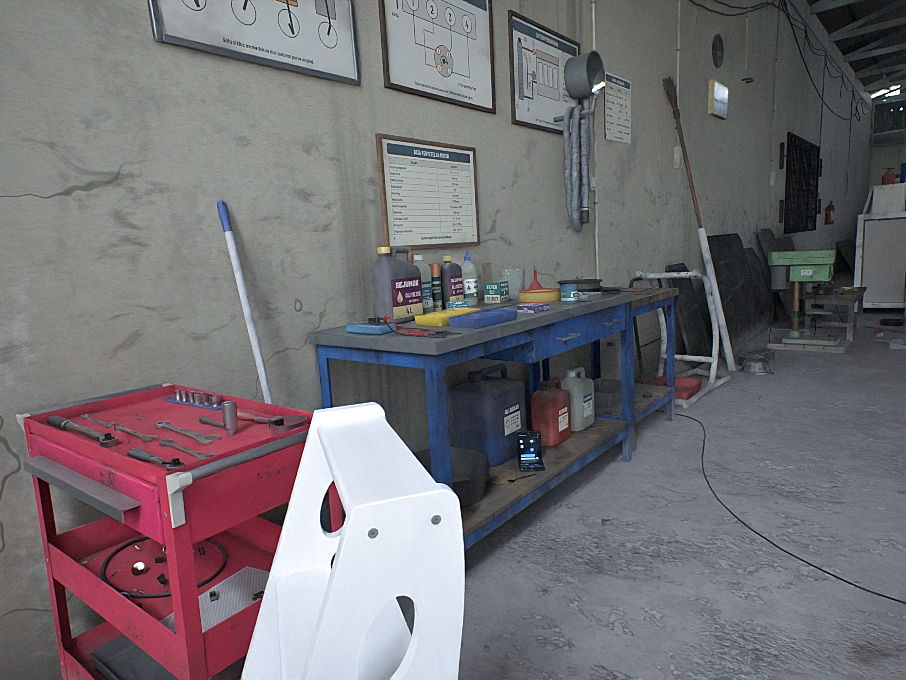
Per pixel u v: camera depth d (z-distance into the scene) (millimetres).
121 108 1628
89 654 1584
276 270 2023
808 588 1887
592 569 2043
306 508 874
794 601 1826
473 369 2930
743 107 6509
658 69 4586
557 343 2353
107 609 1278
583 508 2499
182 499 1024
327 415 866
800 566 2007
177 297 1766
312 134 2113
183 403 1590
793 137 8547
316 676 547
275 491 1177
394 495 558
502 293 2760
